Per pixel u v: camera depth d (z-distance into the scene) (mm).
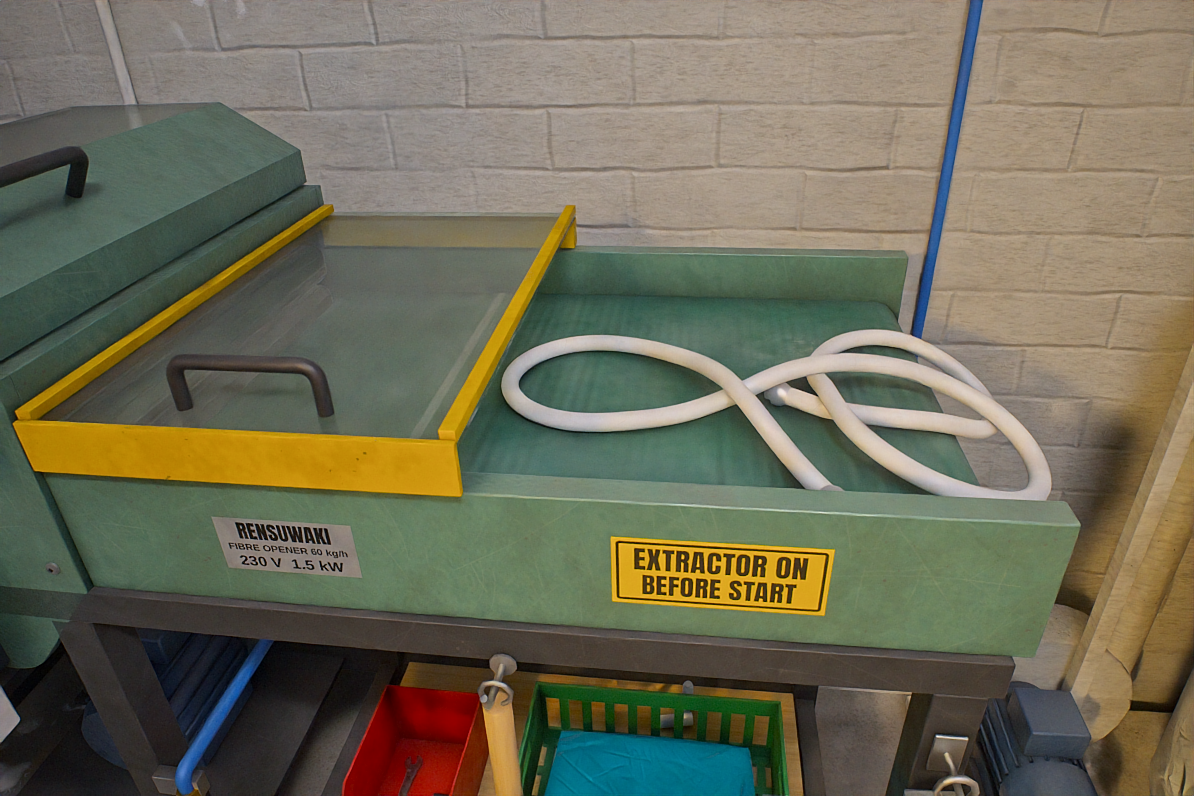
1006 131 1003
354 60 1067
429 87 1072
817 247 1111
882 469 640
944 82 985
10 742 1472
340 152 1133
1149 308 1090
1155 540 1049
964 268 1098
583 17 1004
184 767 723
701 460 659
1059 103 979
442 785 1156
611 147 1080
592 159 1092
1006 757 1104
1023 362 1154
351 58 1066
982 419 727
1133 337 1113
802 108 1023
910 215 1072
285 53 1074
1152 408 1162
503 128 1087
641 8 990
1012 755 1091
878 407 687
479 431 711
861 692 1525
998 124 1001
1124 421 1178
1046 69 962
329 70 1078
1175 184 1006
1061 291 1095
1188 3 907
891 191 1060
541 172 1110
